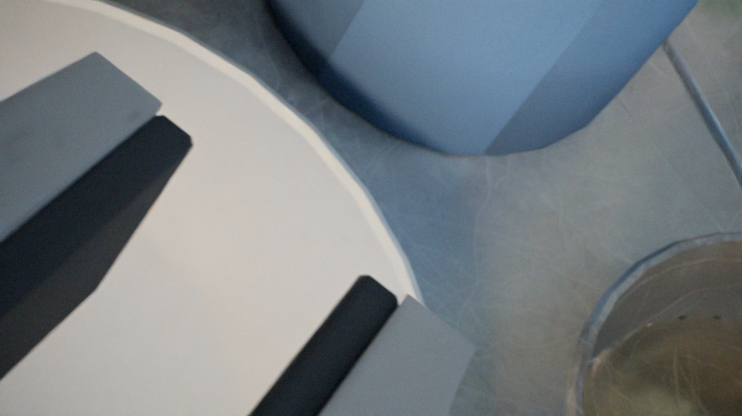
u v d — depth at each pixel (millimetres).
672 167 574
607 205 561
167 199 492
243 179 495
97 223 74
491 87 519
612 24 497
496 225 546
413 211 539
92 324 479
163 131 81
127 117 80
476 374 524
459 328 528
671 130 579
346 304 79
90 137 77
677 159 575
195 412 477
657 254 491
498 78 515
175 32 502
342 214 497
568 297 543
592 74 523
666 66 589
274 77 543
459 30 501
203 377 482
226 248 491
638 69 557
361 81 534
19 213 71
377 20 514
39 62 490
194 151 494
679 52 593
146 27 501
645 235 560
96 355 476
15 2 493
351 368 77
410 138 546
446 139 544
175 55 501
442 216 542
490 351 528
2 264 70
